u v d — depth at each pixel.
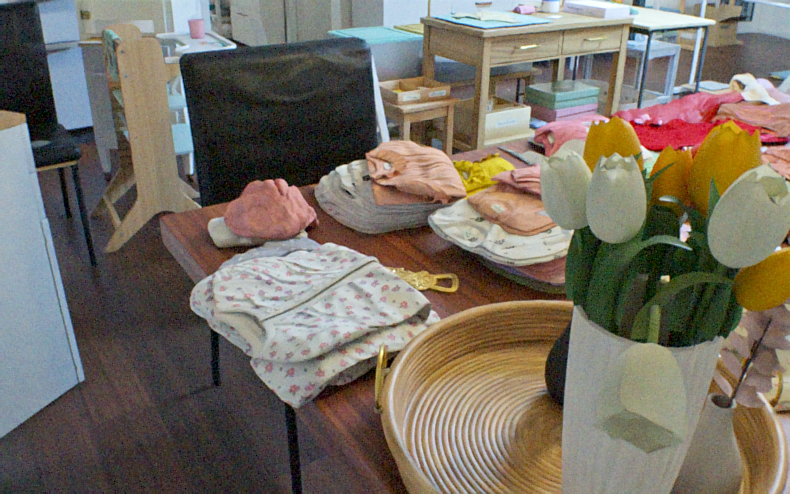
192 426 1.795
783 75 5.826
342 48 1.652
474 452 0.657
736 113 1.687
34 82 2.562
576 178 0.436
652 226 0.510
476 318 0.799
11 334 1.701
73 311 2.292
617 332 0.540
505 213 1.004
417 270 1.001
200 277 1.019
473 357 0.795
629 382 0.357
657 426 0.343
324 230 1.121
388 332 0.788
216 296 0.840
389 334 0.786
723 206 0.381
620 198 0.401
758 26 8.228
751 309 0.434
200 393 1.918
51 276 1.785
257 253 0.999
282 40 6.385
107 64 2.775
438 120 3.804
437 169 1.154
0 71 2.481
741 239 0.374
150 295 2.395
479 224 1.008
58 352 1.854
